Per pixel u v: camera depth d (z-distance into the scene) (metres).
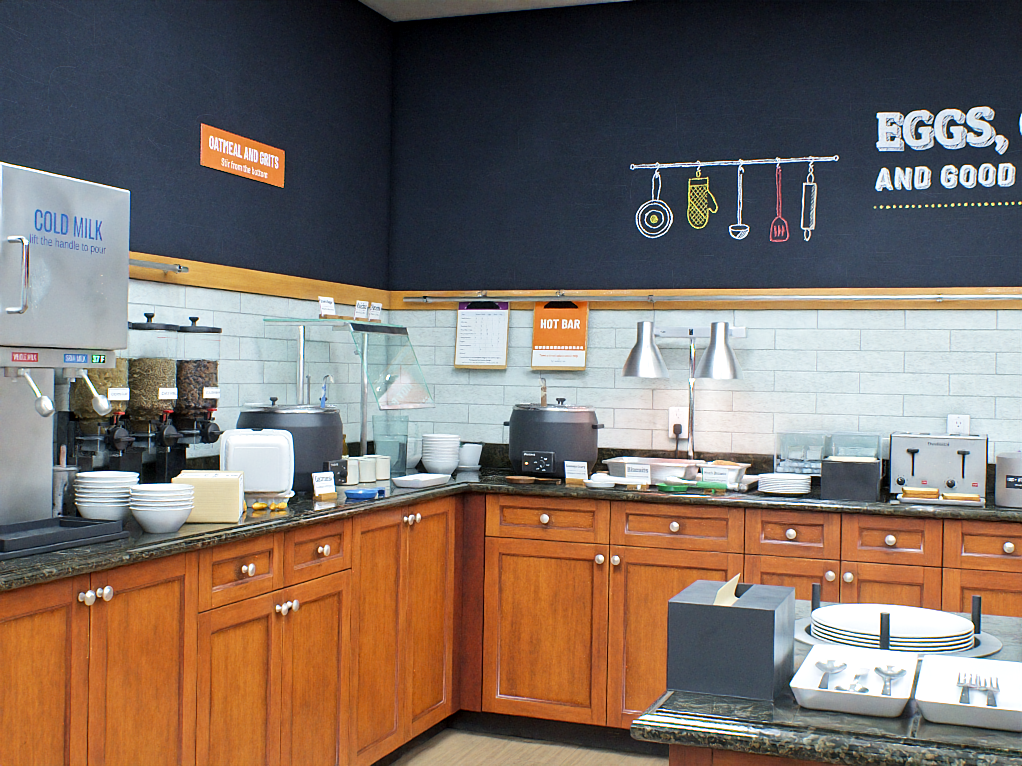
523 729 4.423
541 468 4.466
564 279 4.927
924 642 1.761
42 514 2.845
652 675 4.173
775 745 1.371
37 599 2.410
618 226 4.849
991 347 4.364
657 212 4.795
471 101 5.068
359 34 4.915
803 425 4.592
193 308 3.904
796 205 4.609
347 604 3.600
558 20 4.937
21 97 3.199
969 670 1.606
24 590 2.376
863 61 4.525
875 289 4.490
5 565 2.381
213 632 2.973
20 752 2.385
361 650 3.704
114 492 2.924
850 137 4.541
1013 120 4.346
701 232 4.734
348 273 4.869
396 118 5.187
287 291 4.405
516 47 4.999
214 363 3.641
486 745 4.326
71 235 2.619
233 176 4.109
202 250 3.954
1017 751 1.306
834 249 4.561
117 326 2.765
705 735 1.398
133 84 3.618
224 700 3.031
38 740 2.430
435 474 4.339
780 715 1.425
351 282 4.893
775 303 4.616
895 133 4.485
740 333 4.542
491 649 4.369
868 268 4.518
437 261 5.121
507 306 4.981
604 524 4.224
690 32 4.750
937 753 1.319
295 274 4.493
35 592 2.404
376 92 5.062
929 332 4.437
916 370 4.452
